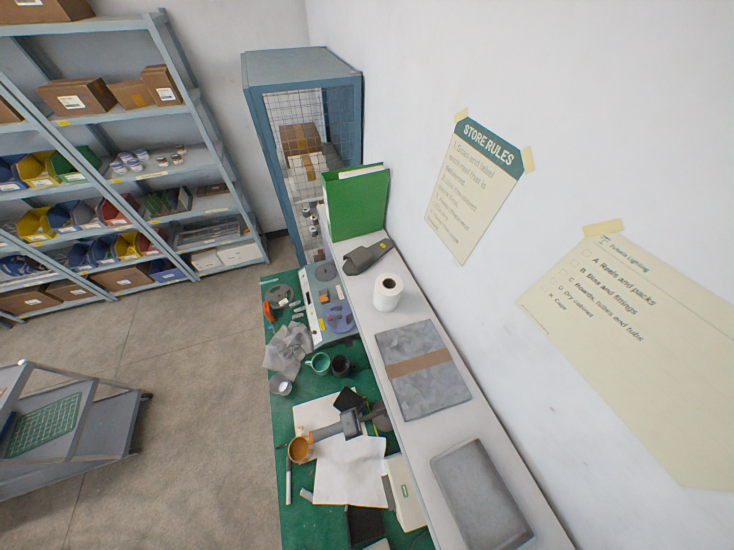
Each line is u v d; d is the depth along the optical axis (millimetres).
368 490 853
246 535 1320
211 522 1353
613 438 360
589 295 340
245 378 1843
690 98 218
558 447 463
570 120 311
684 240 243
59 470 1391
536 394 482
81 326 2137
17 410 1287
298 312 1317
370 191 877
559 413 441
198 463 1520
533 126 357
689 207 235
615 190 285
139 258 2042
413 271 913
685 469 286
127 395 1640
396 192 880
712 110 209
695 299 246
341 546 771
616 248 297
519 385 522
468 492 518
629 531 372
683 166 232
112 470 1502
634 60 245
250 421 1662
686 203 236
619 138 270
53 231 1703
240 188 2078
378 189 884
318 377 1100
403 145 744
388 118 794
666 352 277
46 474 1380
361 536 779
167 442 1591
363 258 884
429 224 705
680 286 254
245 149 2002
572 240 345
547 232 377
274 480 1465
